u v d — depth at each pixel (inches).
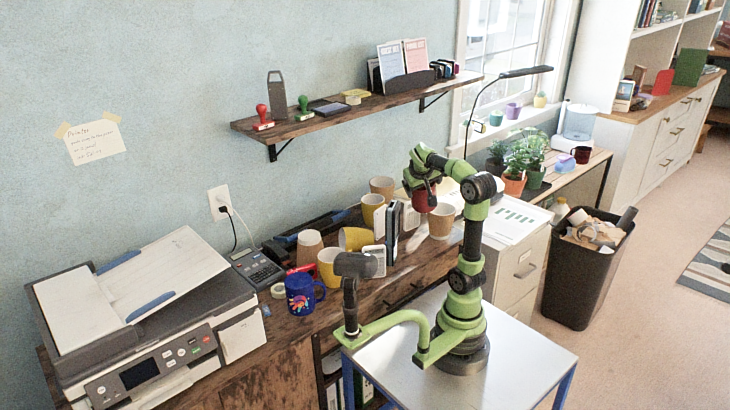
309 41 57.16
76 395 35.43
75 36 40.91
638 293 96.27
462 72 71.96
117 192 48.49
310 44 57.42
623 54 94.78
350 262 34.91
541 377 48.36
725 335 85.21
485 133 90.23
